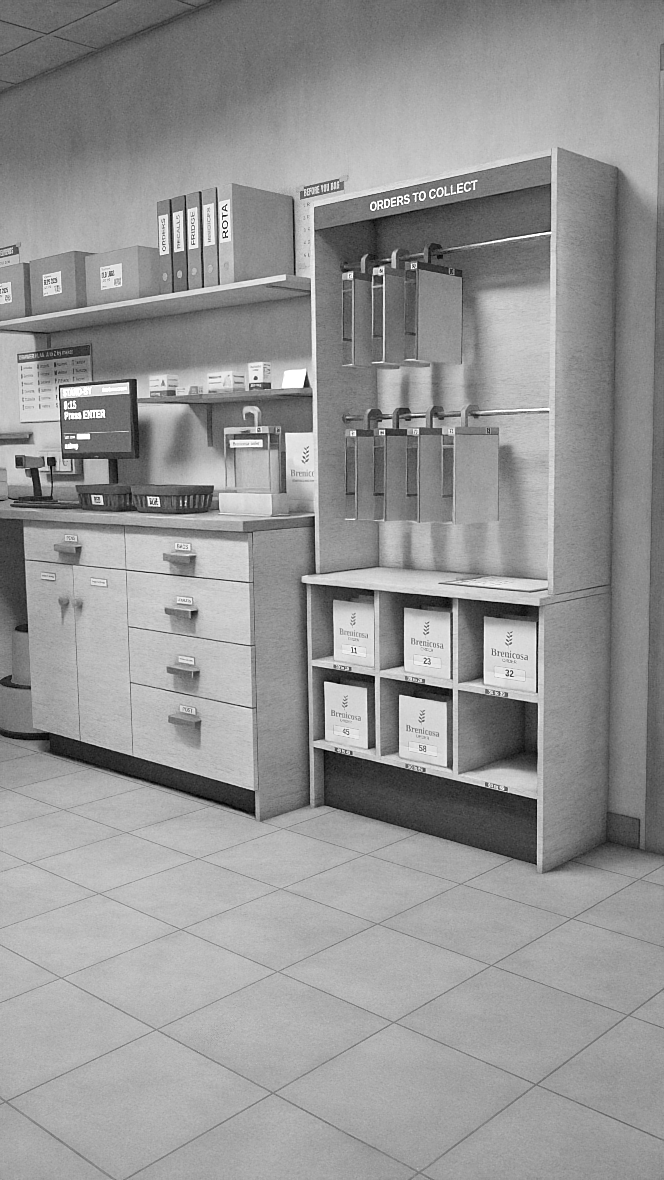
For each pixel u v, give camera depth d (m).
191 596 3.532
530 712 3.369
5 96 4.948
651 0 2.904
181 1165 1.793
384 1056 2.105
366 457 3.414
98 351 4.669
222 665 3.463
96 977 2.439
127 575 3.749
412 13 3.420
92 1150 1.834
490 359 3.330
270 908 2.793
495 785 3.068
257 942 2.601
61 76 4.655
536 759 3.295
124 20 4.154
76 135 4.625
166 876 3.013
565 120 3.105
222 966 2.482
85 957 2.536
